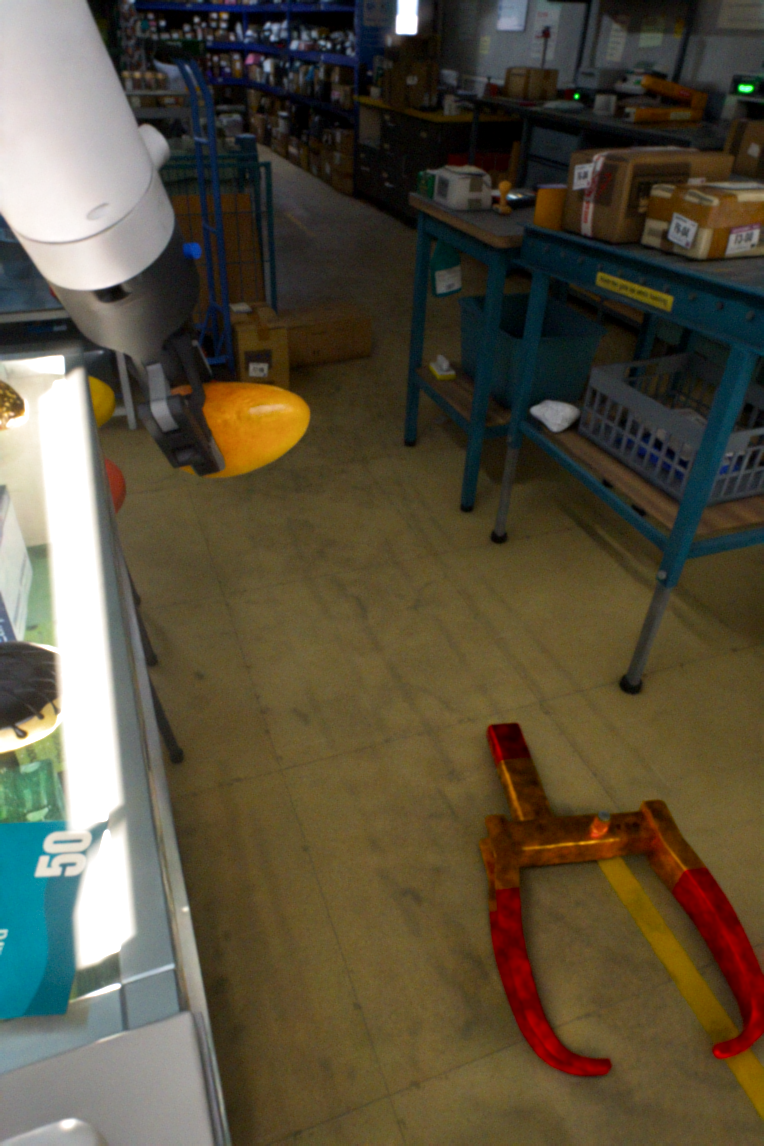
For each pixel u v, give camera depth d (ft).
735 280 4.357
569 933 4.044
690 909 4.102
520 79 13.737
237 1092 3.406
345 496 7.717
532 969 3.884
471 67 18.758
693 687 5.590
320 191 21.581
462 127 15.718
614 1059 3.554
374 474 8.109
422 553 6.919
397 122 17.476
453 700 5.420
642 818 4.368
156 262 1.205
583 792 4.795
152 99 10.962
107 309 1.232
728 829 4.598
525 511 7.566
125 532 7.076
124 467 8.095
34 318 7.781
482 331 6.476
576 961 3.923
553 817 4.393
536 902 4.183
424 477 8.083
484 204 6.578
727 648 5.955
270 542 7.001
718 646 5.971
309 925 4.044
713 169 5.252
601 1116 3.366
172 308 1.287
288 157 26.253
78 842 1.091
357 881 4.258
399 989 3.787
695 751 5.092
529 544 7.084
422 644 5.902
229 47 29.178
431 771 4.899
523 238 5.887
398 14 18.360
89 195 1.055
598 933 4.048
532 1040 3.573
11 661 1.325
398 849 4.430
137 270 1.187
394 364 10.747
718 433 4.247
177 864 2.800
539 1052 3.527
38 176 1.008
